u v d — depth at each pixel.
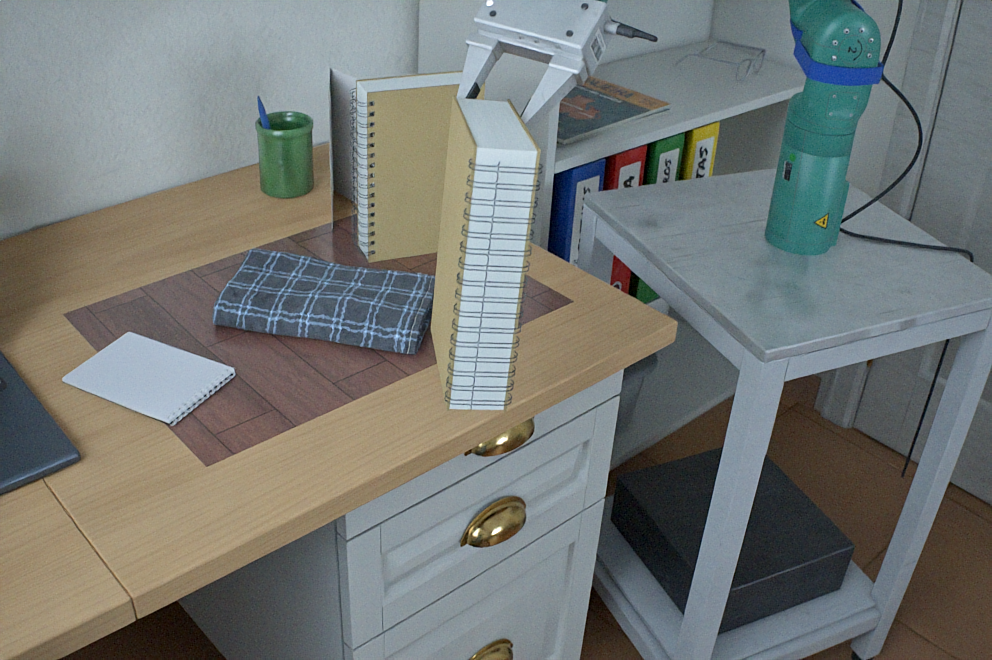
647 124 1.672
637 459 2.152
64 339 1.094
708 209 1.454
